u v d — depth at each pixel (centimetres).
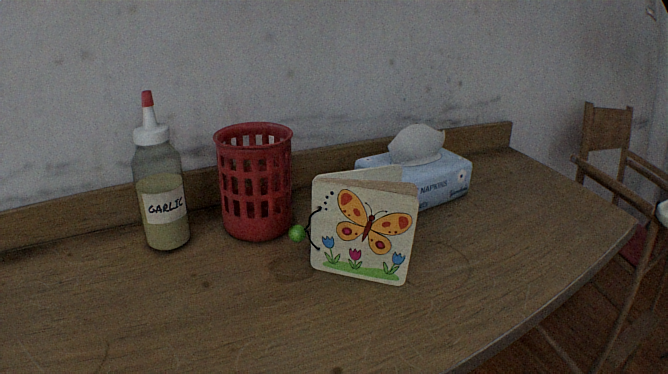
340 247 42.9
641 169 80.5
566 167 101.1
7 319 37.2
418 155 57.7
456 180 56.2
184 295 42.3
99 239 52.5
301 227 44.5
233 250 49.7
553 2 70.4
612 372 92.5
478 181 64.5
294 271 45.5
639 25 96.8
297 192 62.9
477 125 74.3
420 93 66.8
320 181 40.5
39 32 41.1
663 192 178.0
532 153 89.0
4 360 31.7
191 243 51.3
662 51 116.2
